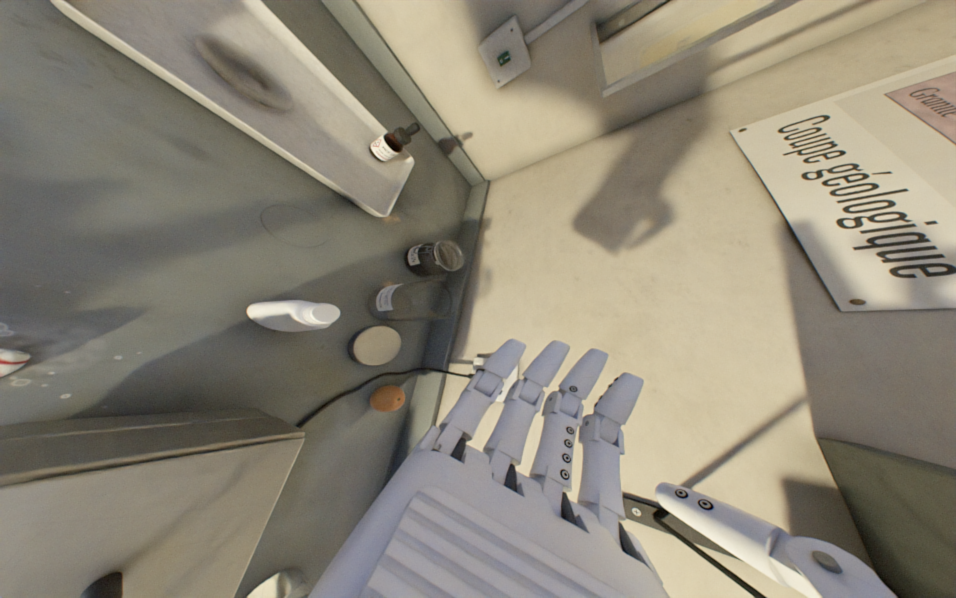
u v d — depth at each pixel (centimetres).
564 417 9.8
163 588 11.6
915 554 13.0
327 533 28.5
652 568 6.1
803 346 22.0
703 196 33.7
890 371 19.0
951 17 28.7
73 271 17.0
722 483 20.6
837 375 20.2
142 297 19.3
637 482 23.3
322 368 30.1
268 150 27.8
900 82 27.9
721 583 18.3
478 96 47.0
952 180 22.0
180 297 21.0
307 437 27.9
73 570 9.9
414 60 42.3
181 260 21.3
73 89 17.8
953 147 23.0
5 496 9.0
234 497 14.0
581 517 6.5
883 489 14.2
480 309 45.4
